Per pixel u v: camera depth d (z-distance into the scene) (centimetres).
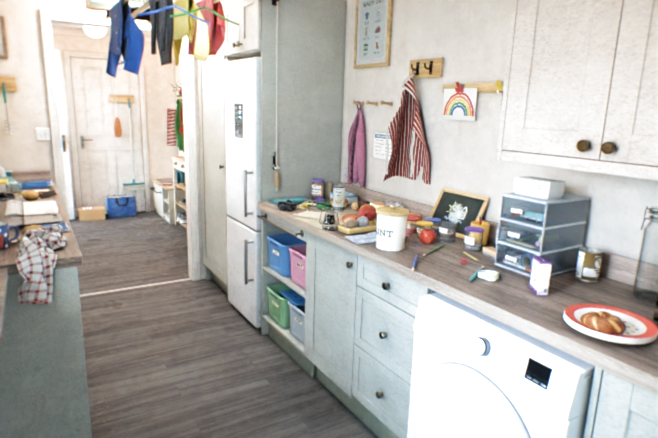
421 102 258.2
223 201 360.4
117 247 510.1
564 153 155.4
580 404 128.2
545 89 159.5
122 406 244.3
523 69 165.3
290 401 252.7
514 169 212.3
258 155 300.7
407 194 274.4
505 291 162.5
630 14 135.1
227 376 274.2
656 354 122.4
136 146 657.3
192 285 409.8
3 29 316.3
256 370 281.3
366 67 293.2
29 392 186.7
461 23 230.3
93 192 641.4
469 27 226.4
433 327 168.7
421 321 172.7
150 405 245.8
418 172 264.9
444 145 246.7
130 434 223.9
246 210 307.7
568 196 180.9
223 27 233.6
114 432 225.0
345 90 317.8
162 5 220.2
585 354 125.8
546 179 178.1
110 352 296.5
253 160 303.2
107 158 641.9
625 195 173.5
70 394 194.7
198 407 245.4
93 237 544.6
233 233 345.9
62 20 332.8
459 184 240.4
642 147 135.5
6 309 177.0
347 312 226.7
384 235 204.4
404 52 266.0
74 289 187.6
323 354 251.1
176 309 361.2
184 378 270.9
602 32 142.0
